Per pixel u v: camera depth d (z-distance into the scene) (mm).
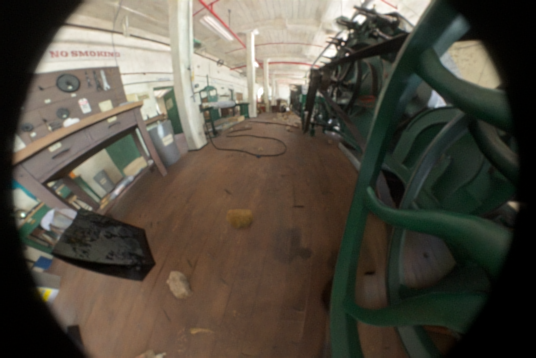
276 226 453
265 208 535
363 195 214
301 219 473
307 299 173
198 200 564
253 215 502
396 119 87
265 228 445
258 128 1883
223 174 768
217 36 1026
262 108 5577
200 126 1151
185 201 548
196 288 182
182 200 552
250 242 390
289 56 2859
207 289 193
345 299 94
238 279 254
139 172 534
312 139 1400
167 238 325
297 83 9165
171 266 219
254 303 177
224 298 178
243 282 245
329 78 606
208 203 551
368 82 409
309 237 393
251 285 237
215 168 839
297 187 648
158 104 3550
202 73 2474
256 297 197
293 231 426
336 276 169
